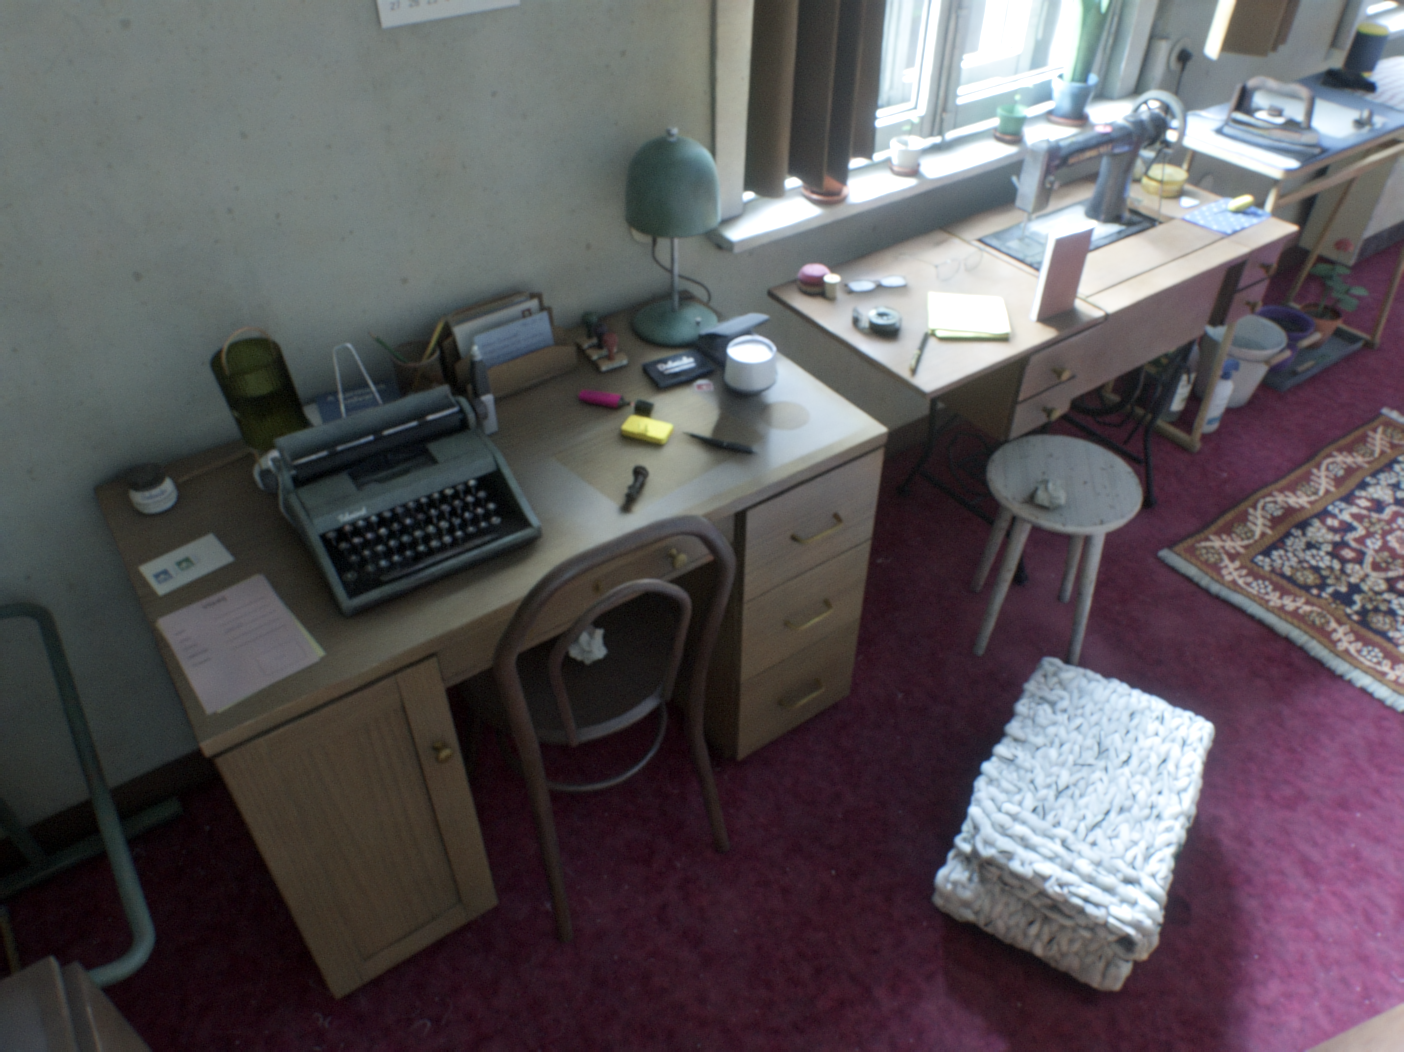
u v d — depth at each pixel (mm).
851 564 1943
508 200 1831
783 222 2125
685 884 1961
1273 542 2694
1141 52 2636
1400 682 2334
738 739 2053
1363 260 3915
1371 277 3813
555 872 1793
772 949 1865
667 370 1897
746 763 2171
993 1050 1734
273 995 1800
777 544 1765
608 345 1884
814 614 1962
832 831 2049
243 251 1610
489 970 1834
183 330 1622
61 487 1642
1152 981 1824
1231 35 2489
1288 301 3599
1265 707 2289
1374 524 2748
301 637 1408
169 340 1617
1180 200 2477
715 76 1931
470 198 1786
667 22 1825
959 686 2331
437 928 1789
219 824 2056
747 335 1982
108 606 1801
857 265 2220
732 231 2092
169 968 1835
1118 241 2318
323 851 1518
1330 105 2719
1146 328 2276
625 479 1675
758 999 1797
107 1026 1049
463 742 2209
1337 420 3121
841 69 1797
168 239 1537
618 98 1849
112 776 1999
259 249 1623
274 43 1479
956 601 2535
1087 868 1684
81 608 1773
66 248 1465
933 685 2333
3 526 1622
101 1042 1001
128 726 1959
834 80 1823
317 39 1509
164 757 2047
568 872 1979
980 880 1796
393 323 1829
